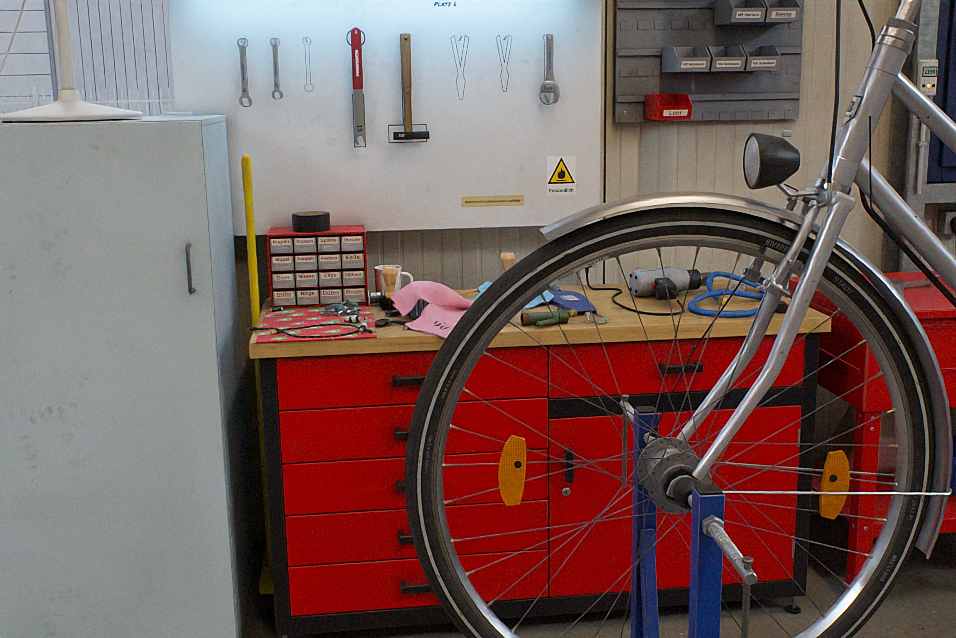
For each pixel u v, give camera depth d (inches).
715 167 134.44
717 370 109.39
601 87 130.54
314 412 105.07
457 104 122.38
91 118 98.63
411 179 123.53
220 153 112.70
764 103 132.15
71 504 103.99
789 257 49.85
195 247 100.29
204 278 101.00
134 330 101.21
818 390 142.61
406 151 122.79
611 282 135.91
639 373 108.41
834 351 116.63
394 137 120.22
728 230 50.63
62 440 102.57
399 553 109.30
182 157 98.43
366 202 123.45
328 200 122.87
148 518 105.25
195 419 103.74
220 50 117.96
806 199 50.97
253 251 114.29
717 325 107.52
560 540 111.22
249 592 122.76
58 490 103.55
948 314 108.77
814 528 139.66
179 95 118.42
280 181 121.75
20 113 99.11
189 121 97.87
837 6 47.40
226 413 108.11
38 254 98.66
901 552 54.87
